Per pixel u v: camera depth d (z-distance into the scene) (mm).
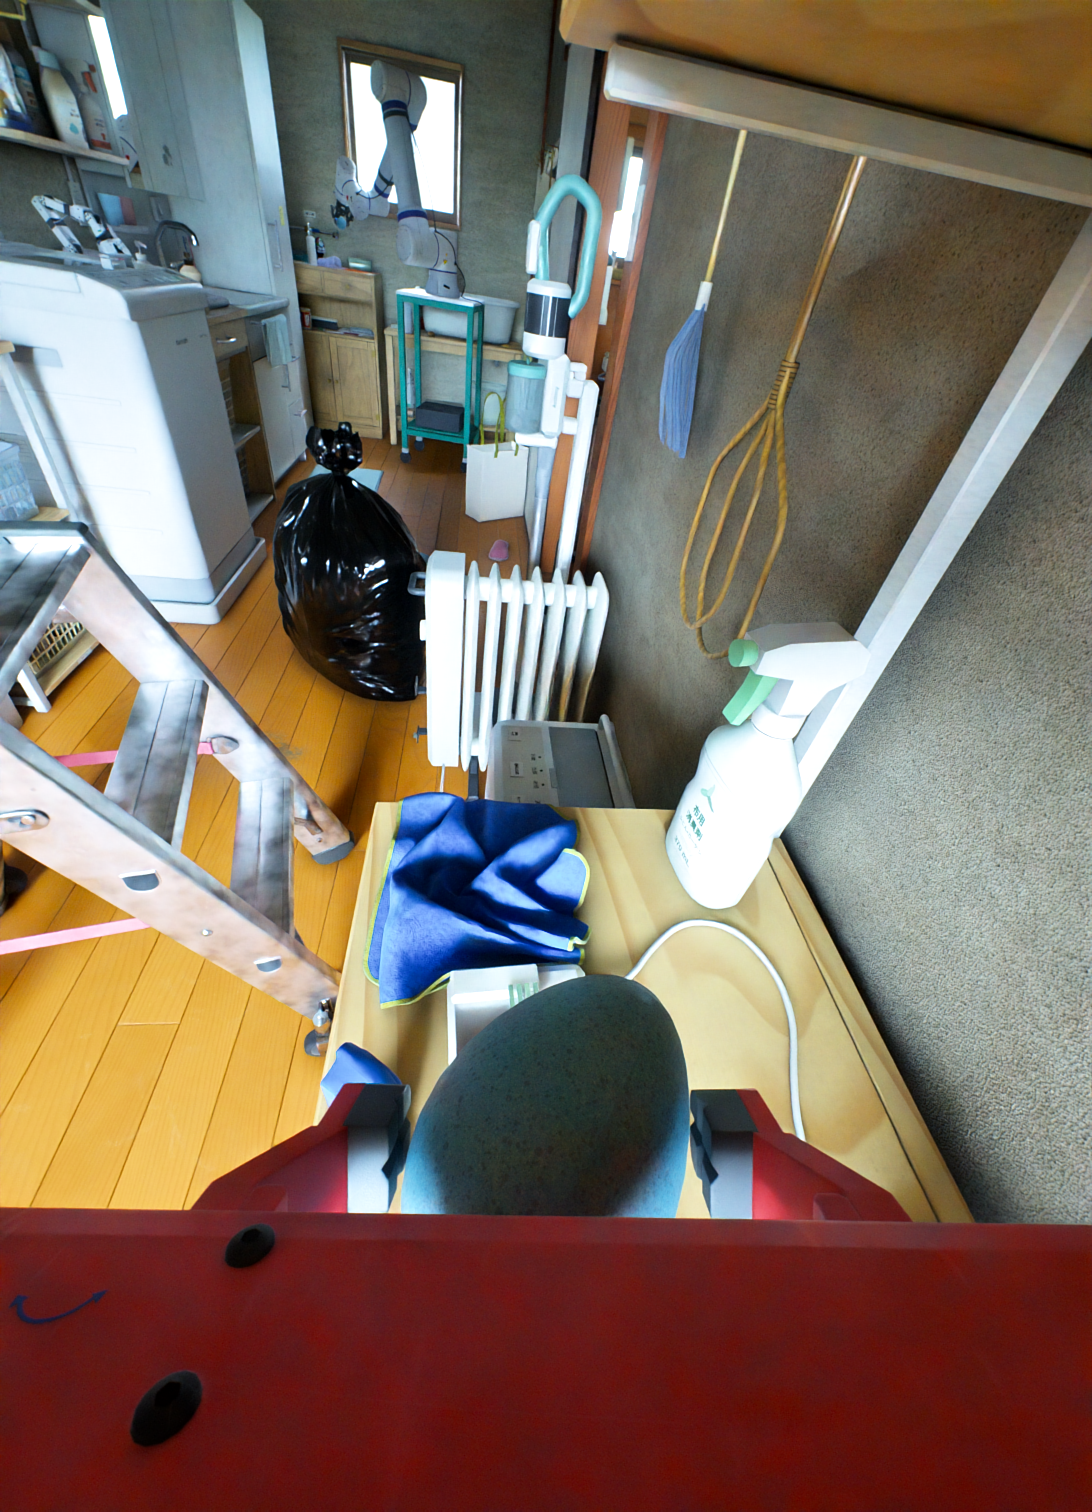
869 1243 75
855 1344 63
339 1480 51
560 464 2373
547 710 1342
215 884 716
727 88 235
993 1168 359
